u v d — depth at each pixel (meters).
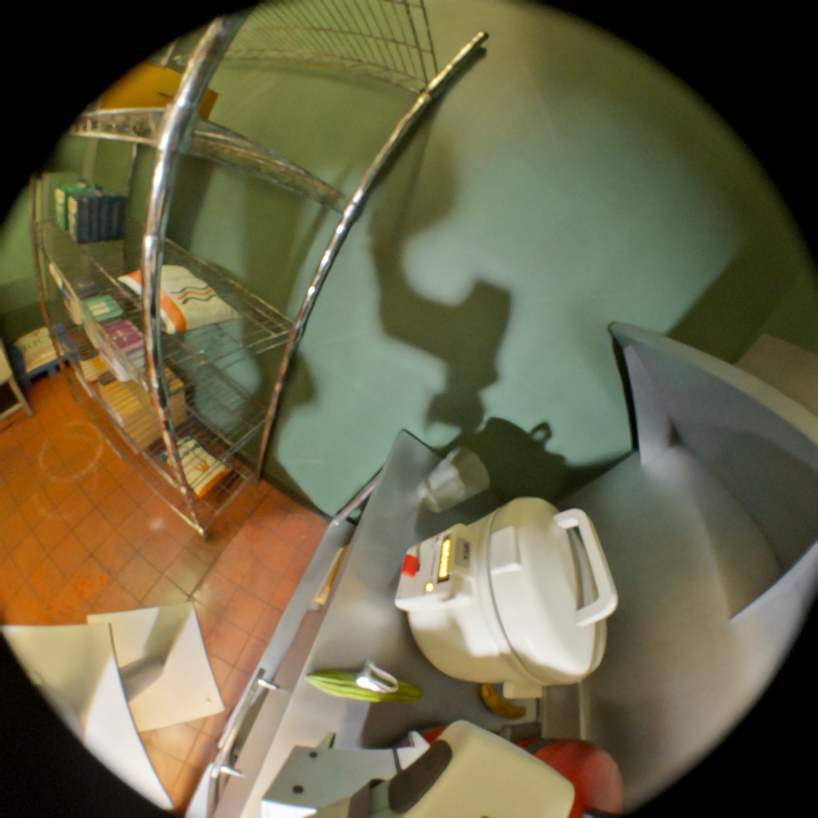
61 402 0.544
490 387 0.580
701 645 0.140
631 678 0.208
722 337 0.291
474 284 0.454
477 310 0.485
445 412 0.654
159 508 0.721
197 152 0.097
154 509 0.703
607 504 0.536
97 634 0.128
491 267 0.424
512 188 0.318
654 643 0.221
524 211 0.339
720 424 0.189
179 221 0.456
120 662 0.278
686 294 0.293
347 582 0.332
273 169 0.362
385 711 0.210
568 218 0.318
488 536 0.287
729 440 0.179
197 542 0.754
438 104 0.236
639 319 0.374
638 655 0.231
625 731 0.134
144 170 0.324
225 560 0.785
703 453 0.299
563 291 0.406
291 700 0.174
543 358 0.501
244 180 0.380
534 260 0.390
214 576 0.715
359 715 0.193
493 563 0.238
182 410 0.833
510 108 0.211
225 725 0.326
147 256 0.133
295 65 0.174
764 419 0.092
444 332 0.533
